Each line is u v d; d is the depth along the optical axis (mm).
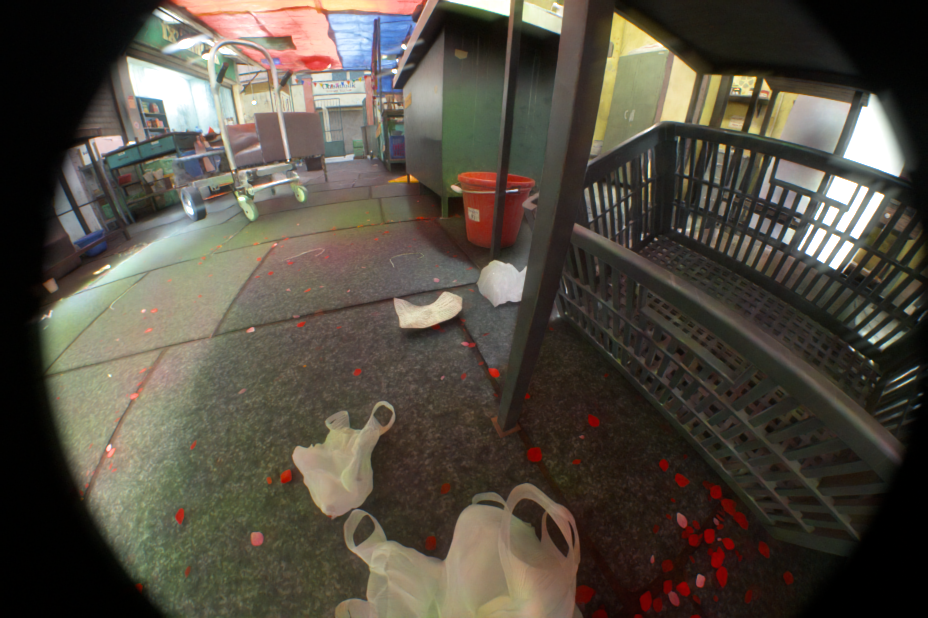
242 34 2195
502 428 309
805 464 184
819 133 420
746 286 367
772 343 111
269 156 1599
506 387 267
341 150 7733
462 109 837
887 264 874
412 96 1243
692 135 310
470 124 885
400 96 2528
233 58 3196
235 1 1424
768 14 192
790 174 566
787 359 101
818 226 207
